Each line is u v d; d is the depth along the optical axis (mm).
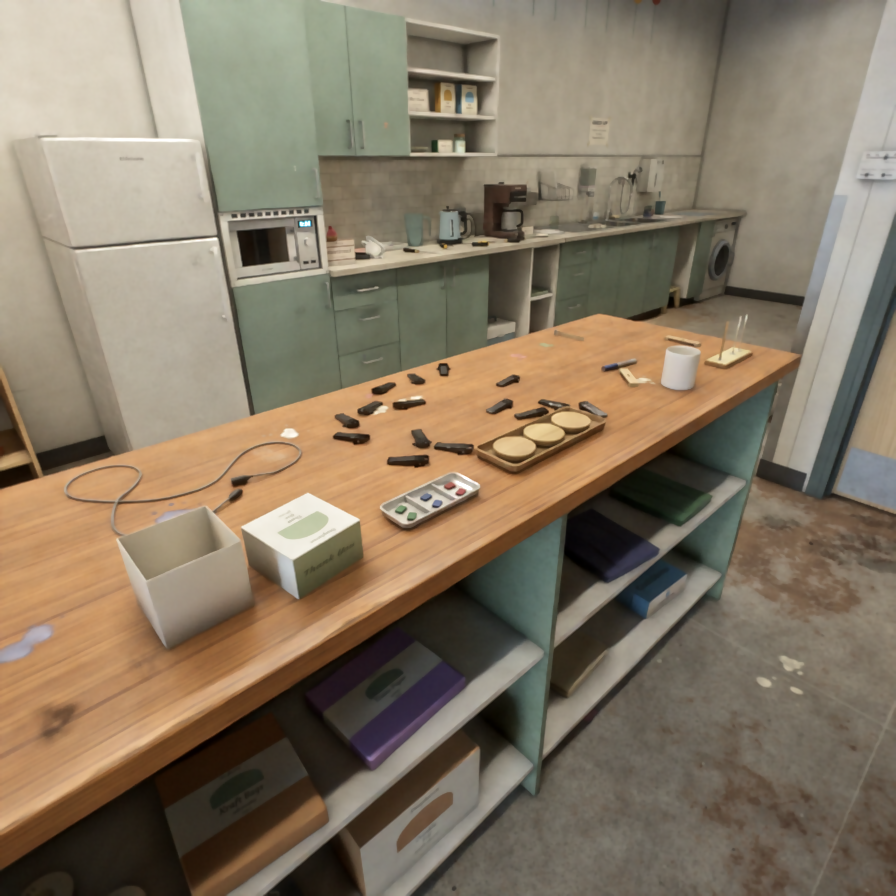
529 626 1217
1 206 2503
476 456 1095
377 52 3102
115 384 2479
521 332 4456
